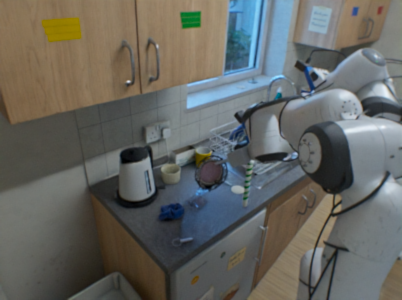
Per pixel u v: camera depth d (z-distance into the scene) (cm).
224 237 123.4
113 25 86.5
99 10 82.0
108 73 91.4
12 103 76.2
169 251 107.1
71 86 85.2
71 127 122.7
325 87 82.3
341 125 48.0
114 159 142.9
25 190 119.6
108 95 94.3
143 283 124.8
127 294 127.9
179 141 168.9
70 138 124.3
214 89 192.6
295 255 113.6
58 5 74.5
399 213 42.8
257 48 216.7
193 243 110.8
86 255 156.1
